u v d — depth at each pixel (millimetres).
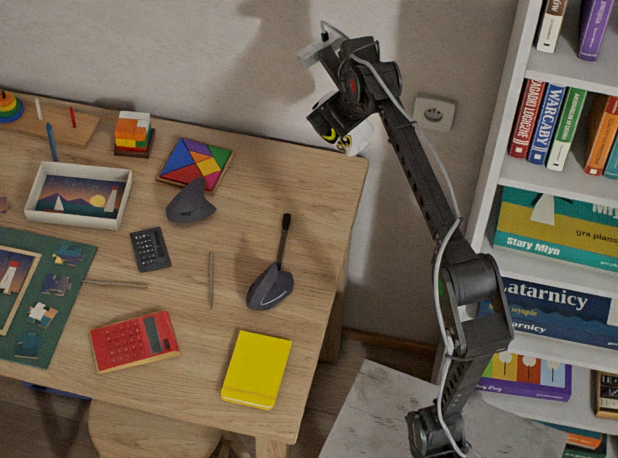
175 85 2277
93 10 2158
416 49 2046
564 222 1975
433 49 2036
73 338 1961
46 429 2643
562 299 2166
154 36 2178
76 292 2021
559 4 1540
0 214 2145
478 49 2009
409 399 1975
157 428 2170
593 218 1984
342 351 2834
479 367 1514
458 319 1443
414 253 2531
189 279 2060
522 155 1807
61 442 2622
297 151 2290
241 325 1996
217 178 2219
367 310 2757
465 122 2165
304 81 2181
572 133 1726
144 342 1944
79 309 2004
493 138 1861
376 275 2632
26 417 2663
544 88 1685
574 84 1589
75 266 2061
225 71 2210
